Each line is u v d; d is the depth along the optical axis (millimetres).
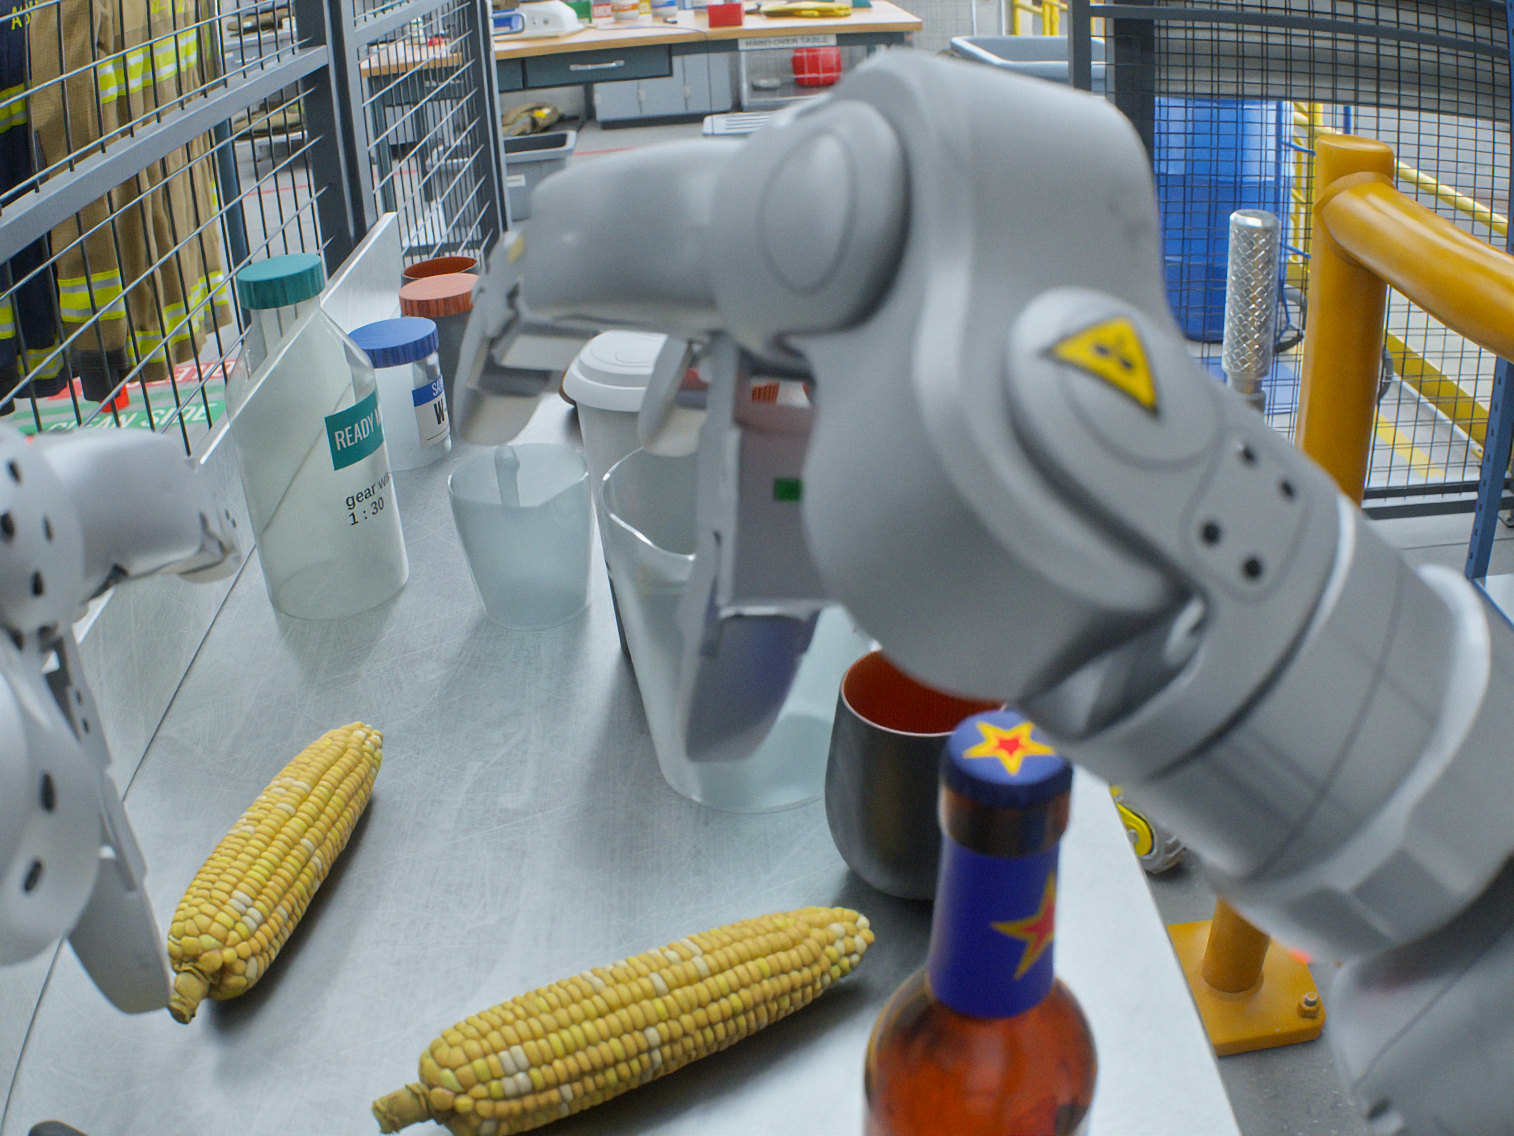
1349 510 188
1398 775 176
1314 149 3814
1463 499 2545
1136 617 178
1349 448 1206
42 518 225
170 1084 457
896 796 506
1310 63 2138
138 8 1801
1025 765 260
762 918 493
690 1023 452
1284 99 2242
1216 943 1533
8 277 598
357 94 1251
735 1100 457
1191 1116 428
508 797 626
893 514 184
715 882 566
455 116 7280
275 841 534
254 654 752
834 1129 442
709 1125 447
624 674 716
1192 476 173
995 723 273
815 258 204
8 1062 443
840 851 543
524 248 301
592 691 703
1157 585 175
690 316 261
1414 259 949
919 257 191
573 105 7646
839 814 530
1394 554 188
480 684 714
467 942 538
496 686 712
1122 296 196
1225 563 173
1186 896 1767
